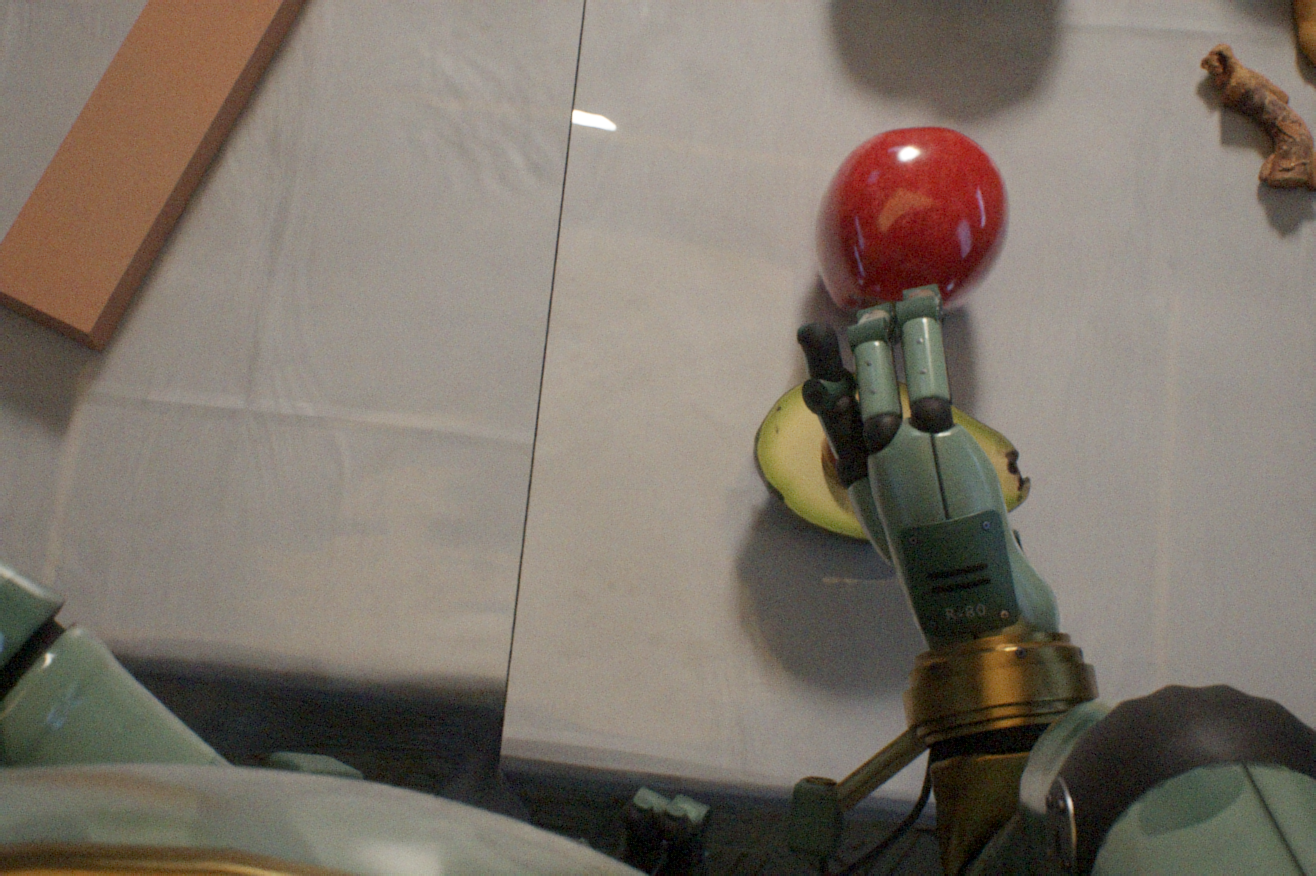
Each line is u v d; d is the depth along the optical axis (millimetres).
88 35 880
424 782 1530
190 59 852
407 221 866
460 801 891
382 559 825
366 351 849
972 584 682
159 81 848
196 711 898
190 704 884
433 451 839
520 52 890
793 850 725
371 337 851
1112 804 451
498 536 830
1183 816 430
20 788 252
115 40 880
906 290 735
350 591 821
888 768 715
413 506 832
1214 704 461
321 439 837
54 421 832
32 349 840
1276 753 448
